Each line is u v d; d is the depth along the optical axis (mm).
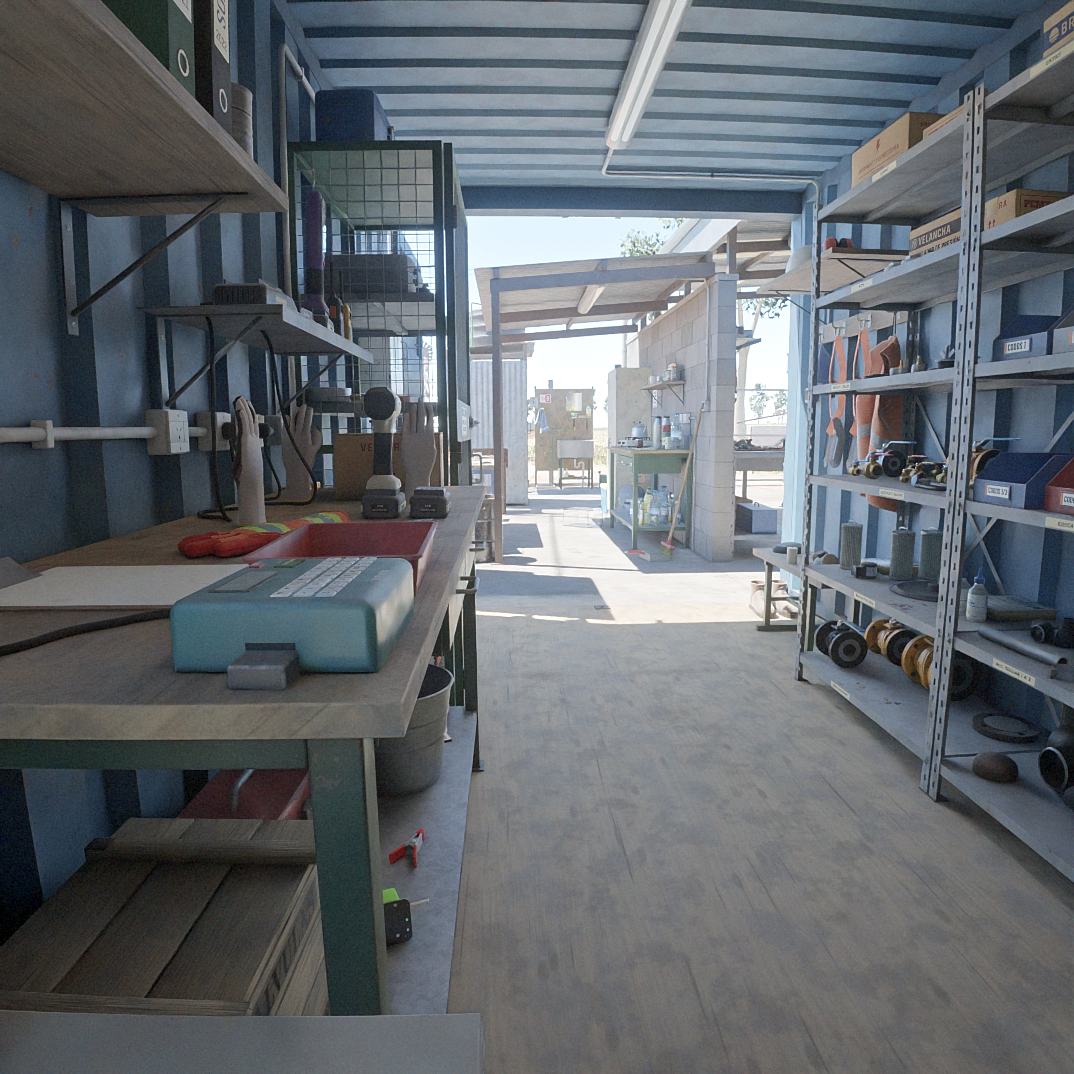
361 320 2702
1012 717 2197
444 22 2228
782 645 3459
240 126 951
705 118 2938
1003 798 1750
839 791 2047
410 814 1590
